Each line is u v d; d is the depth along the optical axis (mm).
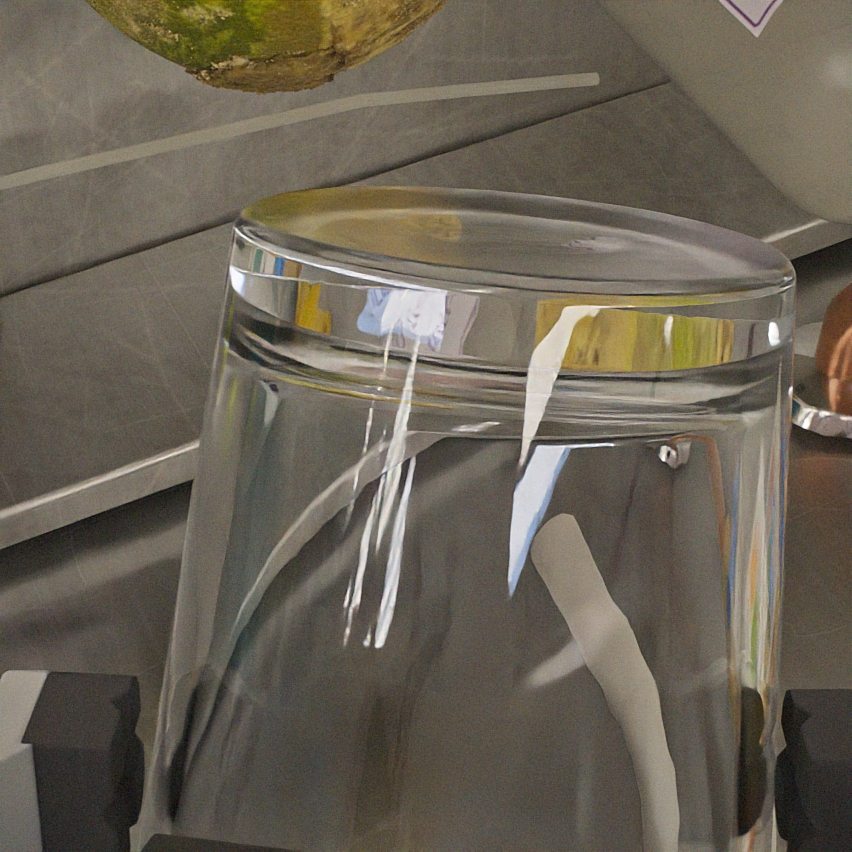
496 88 650
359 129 633
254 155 619
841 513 582
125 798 203
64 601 555
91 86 568
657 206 640
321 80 475
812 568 567
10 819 192
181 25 448
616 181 649
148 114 586
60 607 554
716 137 666
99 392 579
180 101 589
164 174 606
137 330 597
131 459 561
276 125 614
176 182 611
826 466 595
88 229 607
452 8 615
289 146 624
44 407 574
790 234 635
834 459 597
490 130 663
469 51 632
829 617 555
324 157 635
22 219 591
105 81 569
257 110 606
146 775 516
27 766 192
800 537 575
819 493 587
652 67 680
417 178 648
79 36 553
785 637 550
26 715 197
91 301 606
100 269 616
